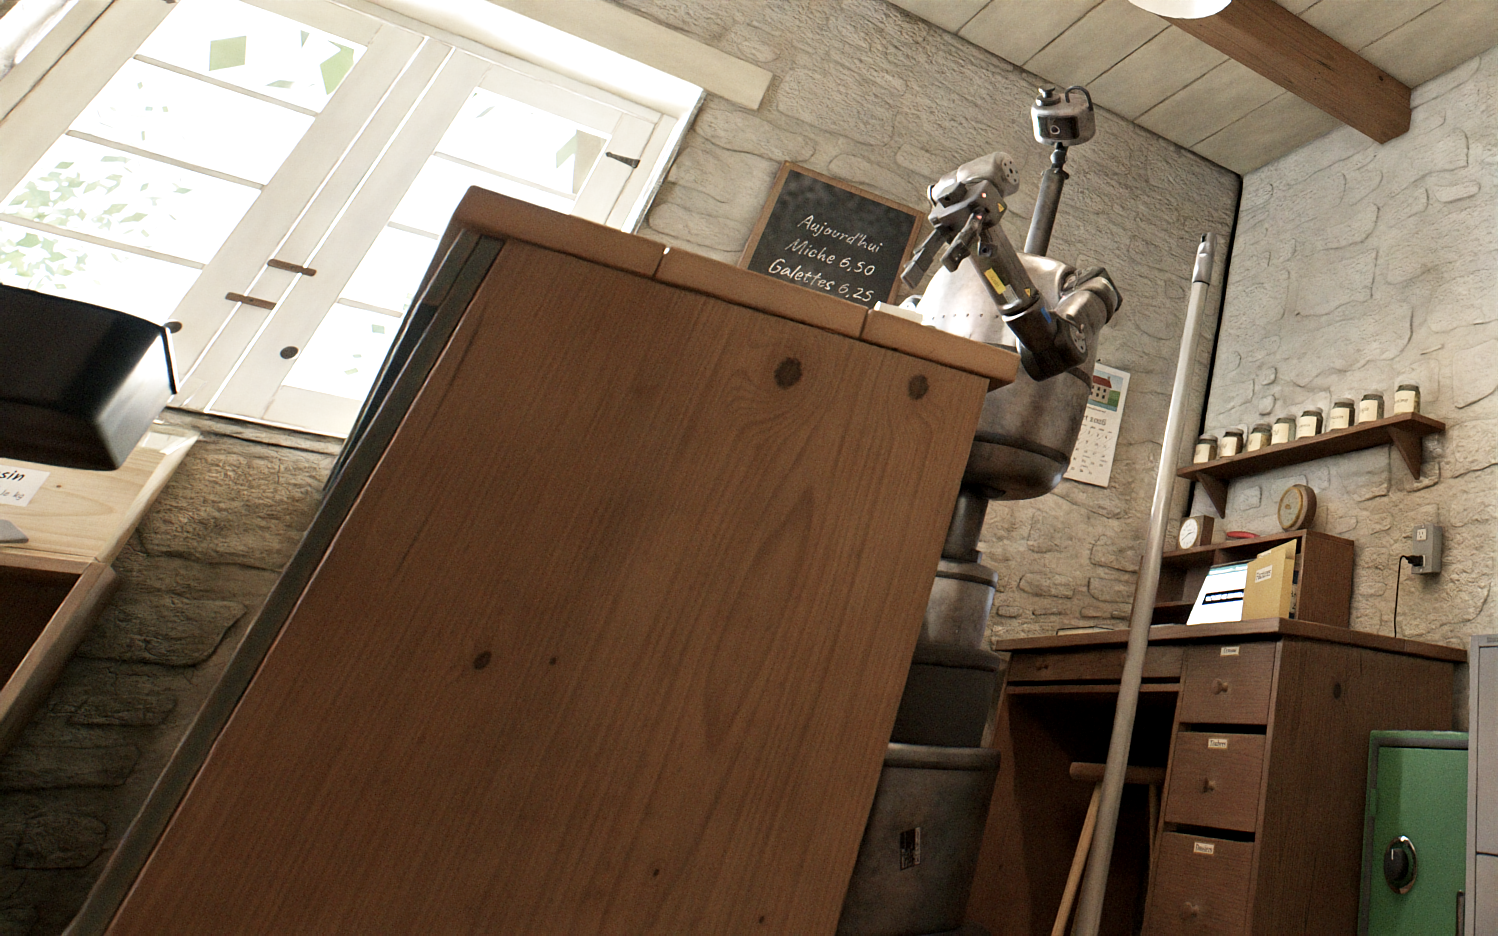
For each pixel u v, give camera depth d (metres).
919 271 1.497
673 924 0.948
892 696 1.136
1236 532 3.427
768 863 1.011
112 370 0.956
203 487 2.191
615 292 1.081
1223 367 4.116
